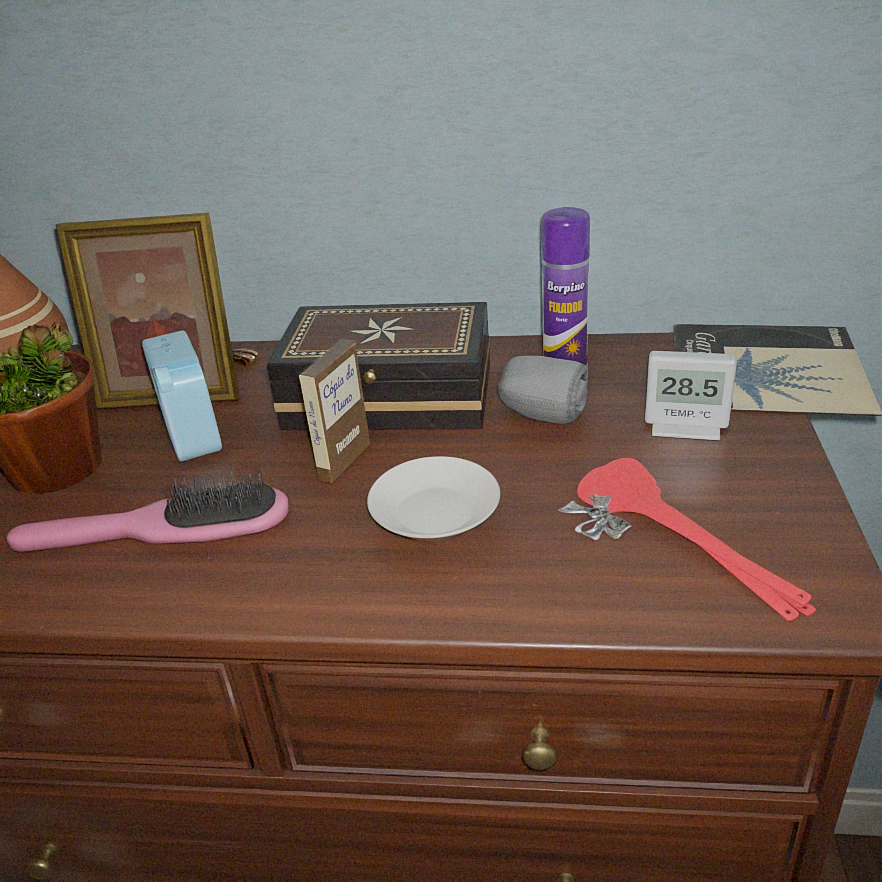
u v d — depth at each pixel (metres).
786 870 0.733
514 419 0.836
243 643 0.620
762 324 0.976
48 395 0.760
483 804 0.726
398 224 0.955
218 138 0.922
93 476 0.808
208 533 0.699
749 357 0.898
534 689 0.640
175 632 0.628
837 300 0.952
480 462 0.780
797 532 0.669
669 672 0.613
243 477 0.788
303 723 0.688
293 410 0.834
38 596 0.672
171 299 0.875
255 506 0.712
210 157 0.934
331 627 0.620
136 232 0.847
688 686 0.625
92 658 0.669
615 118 0.870
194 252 0.858
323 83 0.880
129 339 0.890
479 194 0.927
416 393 0.810
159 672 0.676
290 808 0.756
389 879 0.804
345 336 0.844
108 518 0.720
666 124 0.868
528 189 0.918
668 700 0.630
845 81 0.830
